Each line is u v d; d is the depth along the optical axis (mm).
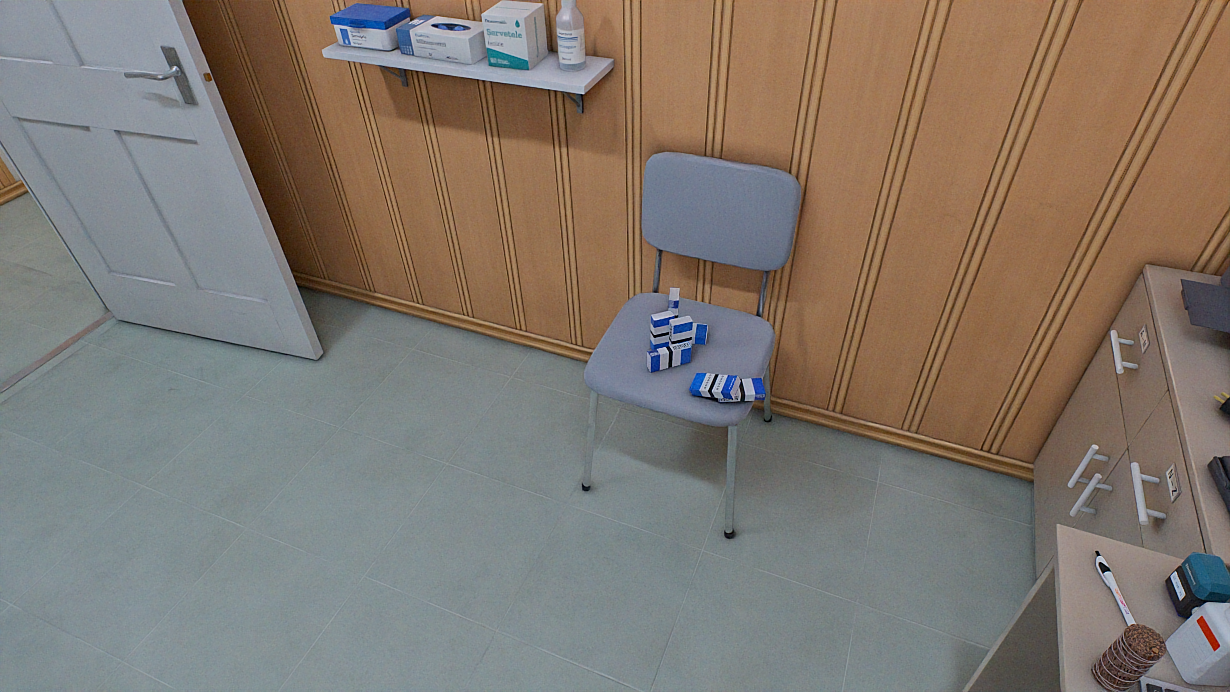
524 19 1630
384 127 2181
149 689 1675
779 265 1825
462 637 1743
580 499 2038
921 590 1799
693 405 1676
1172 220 1491
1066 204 1552
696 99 1732
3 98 2120
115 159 2149
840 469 2090
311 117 2278
